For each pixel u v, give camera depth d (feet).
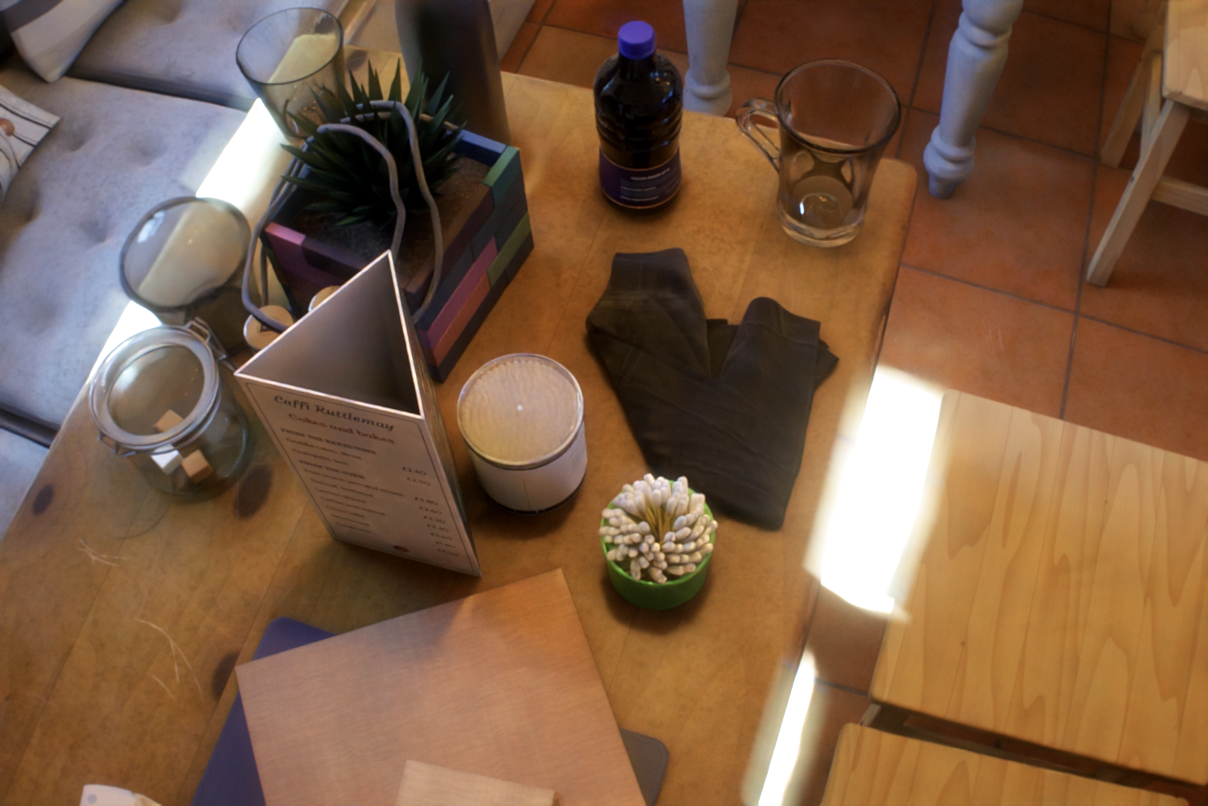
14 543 2.509
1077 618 3.368
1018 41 6.606
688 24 5.547
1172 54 4.532
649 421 2.540
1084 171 6.098
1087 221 5.933
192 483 2.441
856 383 2.635
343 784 2.200
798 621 2.370
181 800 2.215
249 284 2.422
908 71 6.491
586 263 2.825
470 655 2.331
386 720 2.263
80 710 2.311
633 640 2.361
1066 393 5.428
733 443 2.515
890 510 5.169
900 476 5.249
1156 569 3.429
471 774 2.193
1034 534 3.511
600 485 2.535
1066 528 3.515
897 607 3.419
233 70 4.341
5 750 2.265
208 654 2.371
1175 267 5.766
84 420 2.665
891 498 5.197
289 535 2.502
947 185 5.897
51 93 4.333
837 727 4.697
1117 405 5.379
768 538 2.459
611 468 2.554
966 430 3.700
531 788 2.178
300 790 2.196
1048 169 6.109
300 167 2.439
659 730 2.266
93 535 2.514
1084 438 3.666
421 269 2.392
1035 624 3.368
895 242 2.831
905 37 6.632
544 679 2.301
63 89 4.346
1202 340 5.540
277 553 2.482
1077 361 5.508
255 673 2.320
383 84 3.156
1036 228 5.912
